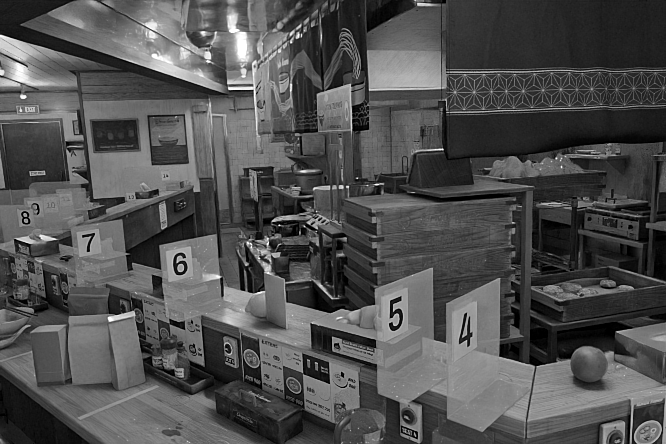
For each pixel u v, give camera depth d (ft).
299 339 4.670
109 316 5.515
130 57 12.253
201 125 22.951
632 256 17.454
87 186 30.840
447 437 3.651
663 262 16.351
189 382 5.353
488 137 6.394
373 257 6.693
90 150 22.070
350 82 7.520
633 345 3.830
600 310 7.611
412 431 3.785
